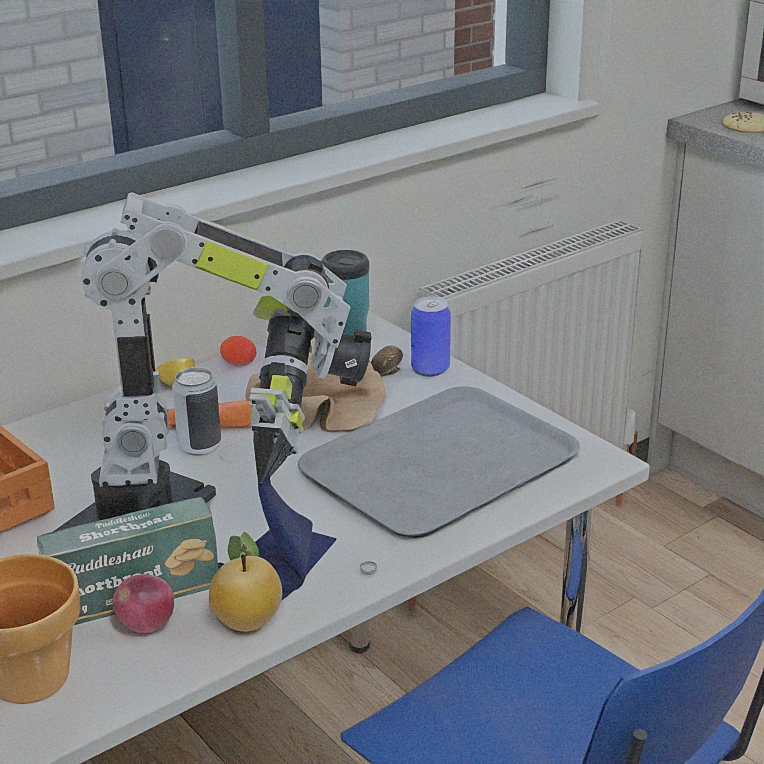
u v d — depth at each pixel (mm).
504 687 1926
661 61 2748
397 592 1691
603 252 2702
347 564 1740
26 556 1547
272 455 1658
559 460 1925
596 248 2684
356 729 1842
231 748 2460
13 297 2025
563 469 1938
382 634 2744
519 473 1924
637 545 3008
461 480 1910
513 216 2646
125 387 1703
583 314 2739
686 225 2929
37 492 1822
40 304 2059
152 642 1605
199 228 1650
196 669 1561
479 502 1831
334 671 2645
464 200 2545
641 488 3216
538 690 1919
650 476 3262
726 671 1553
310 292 1658
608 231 2747
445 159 2474
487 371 2619
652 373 3147
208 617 1646
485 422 2055
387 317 2534
